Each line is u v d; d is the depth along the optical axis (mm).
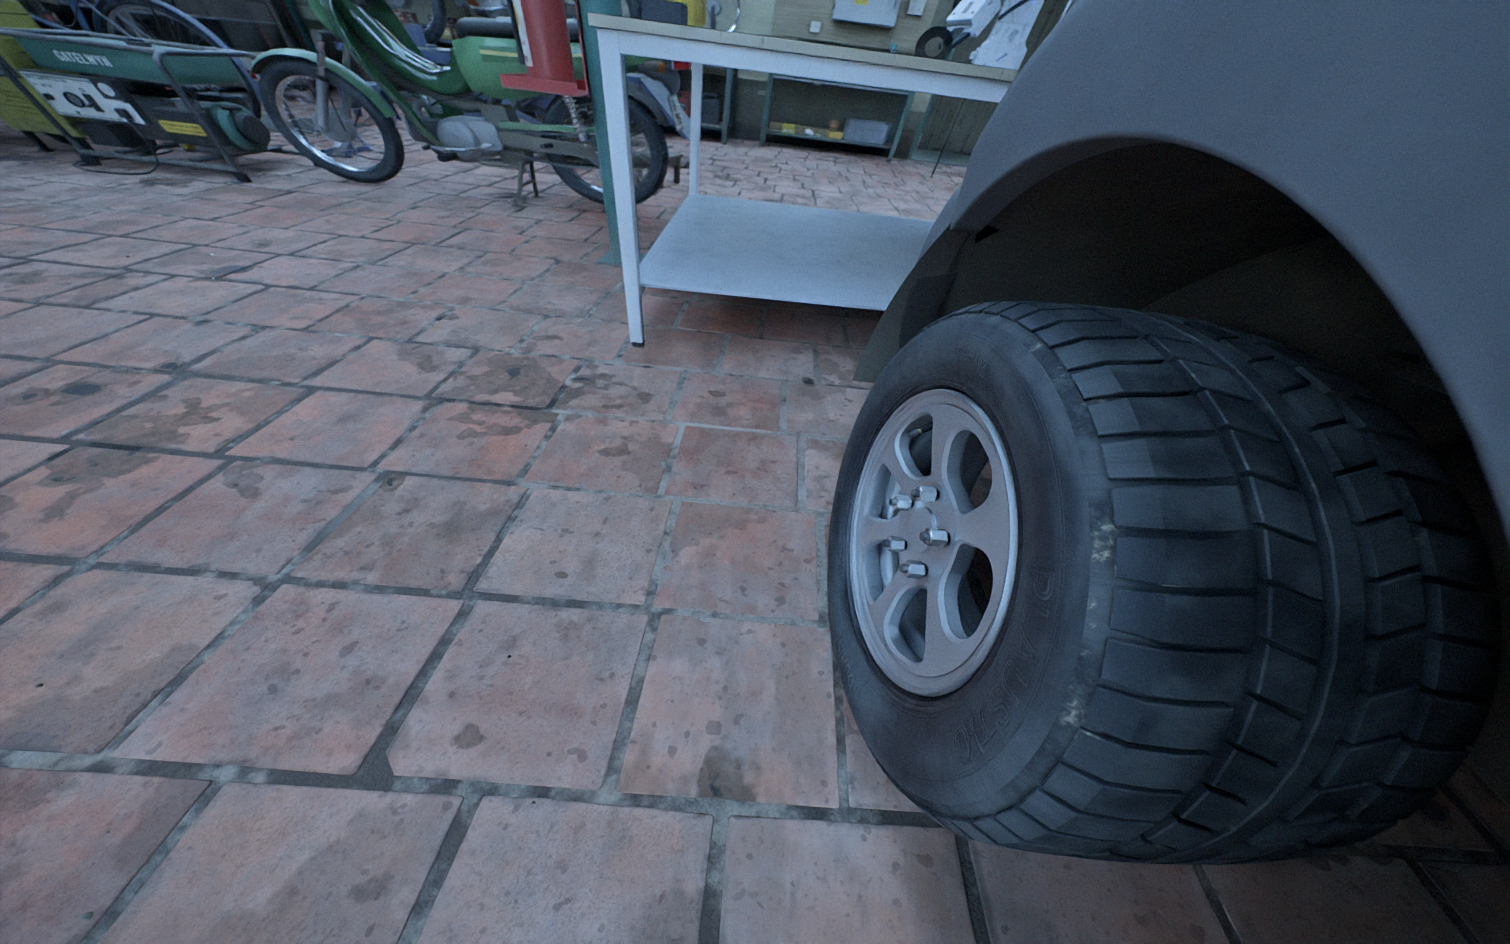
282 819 496
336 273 1520
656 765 567
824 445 1084
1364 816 234
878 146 4744
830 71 807
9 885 442
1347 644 212
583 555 787
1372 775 222
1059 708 242
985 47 1500
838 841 529
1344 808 230
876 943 470
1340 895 538
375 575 722
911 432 562
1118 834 248
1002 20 1443
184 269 1436
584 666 649
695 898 482
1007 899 505
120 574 683
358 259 1624
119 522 747
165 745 534
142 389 996
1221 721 214
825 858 516
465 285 1550
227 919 439
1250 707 214
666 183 3027
